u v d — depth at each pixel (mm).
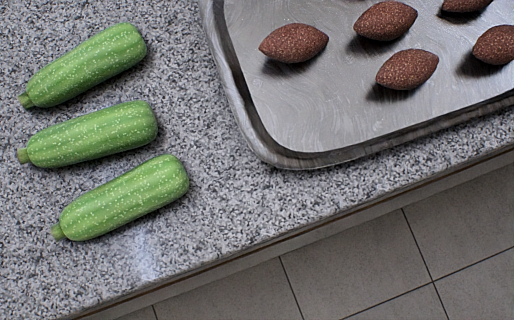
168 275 552
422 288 1423
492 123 581
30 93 559
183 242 558
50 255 556
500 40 555
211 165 574
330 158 556
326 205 564
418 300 1416
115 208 526
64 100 572
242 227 560
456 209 1465
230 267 1303
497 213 1462
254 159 575
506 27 563
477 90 586
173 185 531
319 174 571
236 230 560
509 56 563
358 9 607
